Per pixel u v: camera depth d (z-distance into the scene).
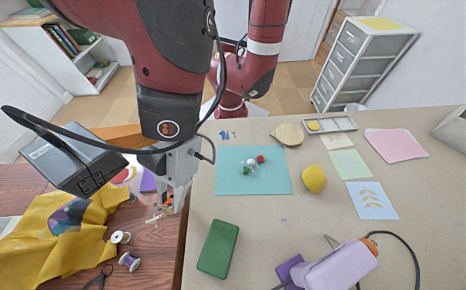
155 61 0.155
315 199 0.378
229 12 0.505
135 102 1.966
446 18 0.953
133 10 0.137
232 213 0.360
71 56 1.750
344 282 0.196
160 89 0.170
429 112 0.558
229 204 0.372
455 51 0.925
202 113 0.929
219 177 0.410
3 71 1.431
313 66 2.477
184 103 0.165
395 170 0.423
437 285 0.286
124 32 0.153
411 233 0.335
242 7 0.475
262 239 0.329
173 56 0.152
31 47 1.550
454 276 0.293
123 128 0.179
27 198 0.537
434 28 1.011
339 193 0.386
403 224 0.345
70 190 0.124
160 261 0.434
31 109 1.614
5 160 1.400
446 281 0.289
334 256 0.216
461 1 0.888
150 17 0.135
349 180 0.407
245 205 0.370
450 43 0.943
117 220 0.496
